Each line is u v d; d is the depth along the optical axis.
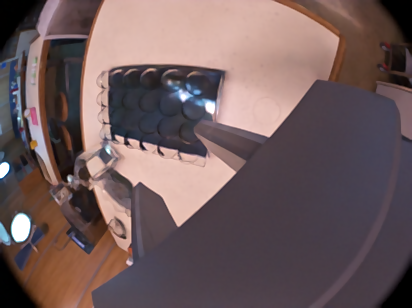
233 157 0.053
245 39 0.237
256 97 0.292
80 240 0.889
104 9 0.215
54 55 1.015
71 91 1.257
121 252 1.034
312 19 0.166
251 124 0.321
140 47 0.280
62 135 1.000
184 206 0.493
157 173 0.449
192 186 0.441
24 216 0.537
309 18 0.167
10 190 0.534
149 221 0.055
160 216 0.067
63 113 0.859
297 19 0.179
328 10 0.429
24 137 0.981
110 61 0.308
